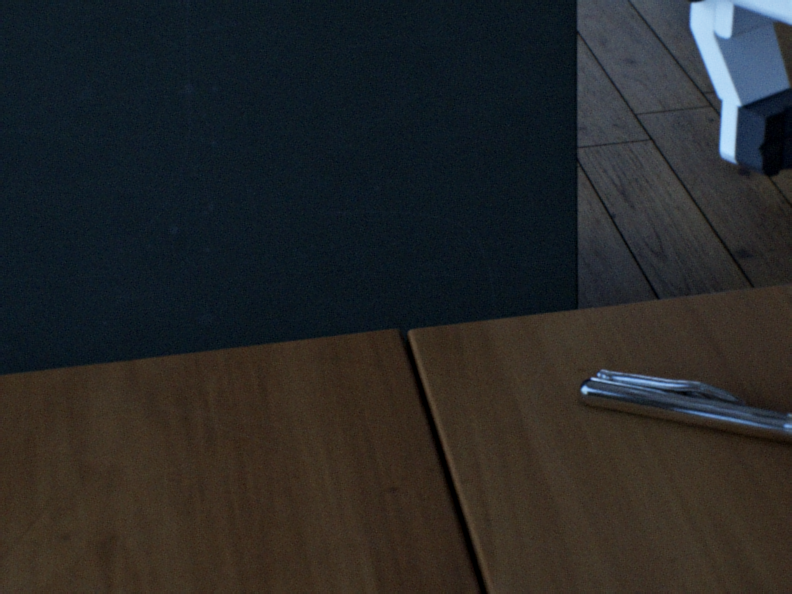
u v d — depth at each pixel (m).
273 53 1.583
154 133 1.602
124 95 1.581
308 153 1.633
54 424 0.509
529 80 1.630
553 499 0.464
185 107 1.595
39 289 1.659
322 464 0.484
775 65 0.456
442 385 0.516
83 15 1.542
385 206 1.669
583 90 2.621
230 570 0.445
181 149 1.613
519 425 0.496
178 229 1.650
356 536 0.455
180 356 0.538
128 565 0.449
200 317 1.697
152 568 0.448
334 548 0.451
